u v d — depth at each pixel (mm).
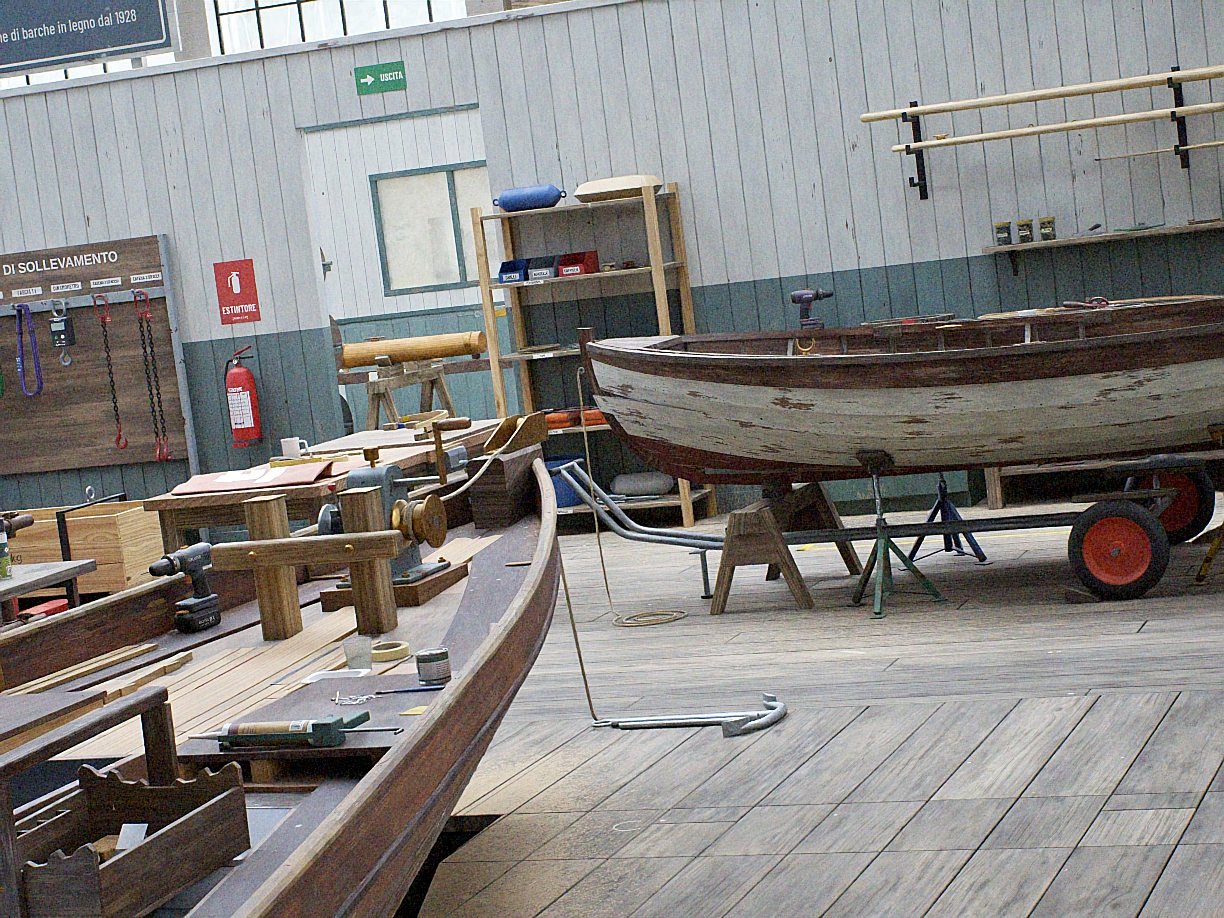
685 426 10615
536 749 8412
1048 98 12675
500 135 13849
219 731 5719
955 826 6806
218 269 14559
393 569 7246
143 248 14685
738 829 7061
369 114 14101
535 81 13736
